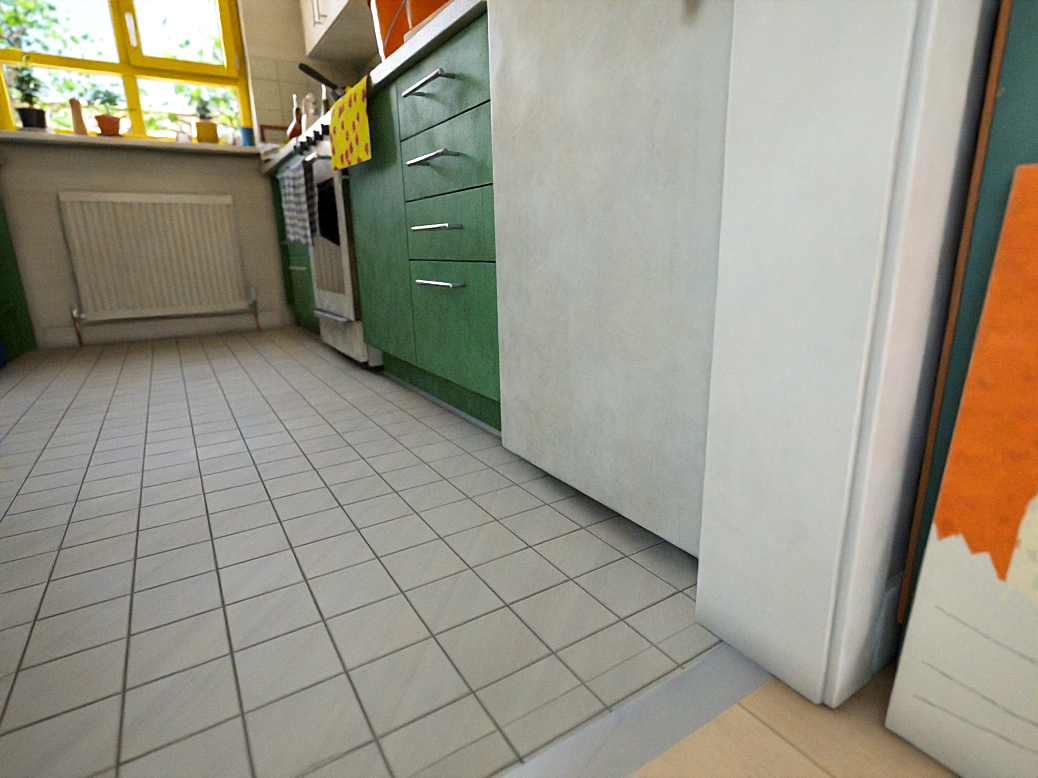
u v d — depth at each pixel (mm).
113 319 2888
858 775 477
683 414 709
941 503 477
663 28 644
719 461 603
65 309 2776
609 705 556
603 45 729
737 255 545
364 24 2586
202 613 714
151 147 2765
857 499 489
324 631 672
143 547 873
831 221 464
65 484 1121
